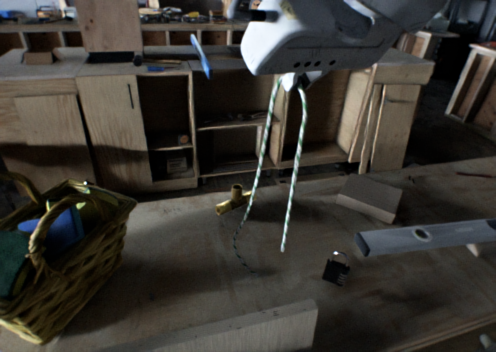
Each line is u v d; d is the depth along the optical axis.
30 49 2.006
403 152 2.675
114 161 2.141
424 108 4.372
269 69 0.318
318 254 0.762
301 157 2.667
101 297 0.633
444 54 5.750
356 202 0.896
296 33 0.269
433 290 0.688
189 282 0.676
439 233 0.756
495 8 5.118
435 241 0.732
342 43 0.331
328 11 0.307
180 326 0.591
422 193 1.002
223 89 2.377
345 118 2.724
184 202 0.904
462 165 1.171
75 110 1.892
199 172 2.425
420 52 4.595
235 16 0.252
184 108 2.356
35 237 0.439
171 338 0.374
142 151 2.157
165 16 3.696
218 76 2.310
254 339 0.407
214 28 3.819
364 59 0.377
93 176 2.103
